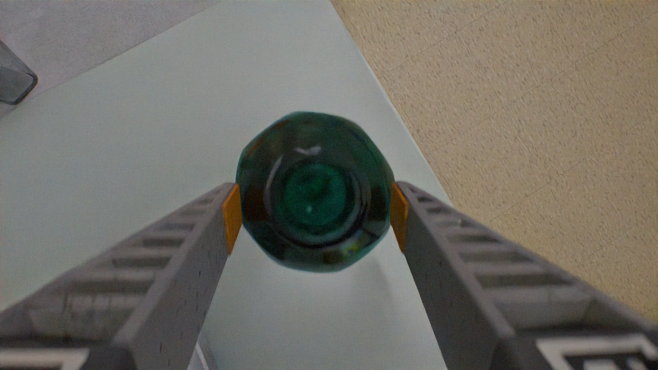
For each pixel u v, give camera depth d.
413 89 1.173
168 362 0.067
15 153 0.238
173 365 0.069
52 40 0.238
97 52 0.240
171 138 0.244
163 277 0.070
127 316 0.062
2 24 0.235
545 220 1.208
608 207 1.221
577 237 1.217
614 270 1.227
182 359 0.074
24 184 0.239
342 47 0.250
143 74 0.242
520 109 1.195
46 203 0.240
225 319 0.249
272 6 0.247
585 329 0.067
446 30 1.175
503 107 1.192
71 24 0.238
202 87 0.245
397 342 0.257
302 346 0.253
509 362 0.052
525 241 1.206
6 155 0.238
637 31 1.215
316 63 0.249
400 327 0.256
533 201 1.204
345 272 0.253
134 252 0.079
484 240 0.090
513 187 1.199
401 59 1.168
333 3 1.152
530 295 0.065
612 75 1.212
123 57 0.241
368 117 0.252
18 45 0.236
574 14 1.200
